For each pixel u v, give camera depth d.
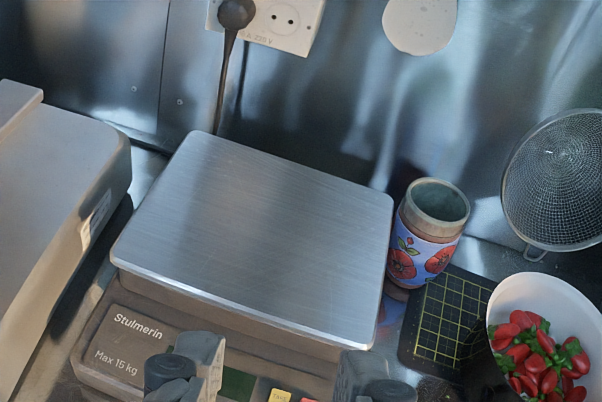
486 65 0.536
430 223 0.516
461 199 0.555
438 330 0.570
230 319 0.446
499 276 0.664
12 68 0.659
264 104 0.631
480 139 0.603
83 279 0.504
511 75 0.537
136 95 0.656
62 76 0.655
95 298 0.492
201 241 0.458
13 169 0.471
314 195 0.539
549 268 0.703
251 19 0.501
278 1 0.500
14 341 0.364
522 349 0.538
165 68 0.620
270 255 0.466
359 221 0.528
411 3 0.425
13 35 0.619
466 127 0.596
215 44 0.585
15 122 0.509
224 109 0.647
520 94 0.550
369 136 0.633
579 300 0.545
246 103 0.635
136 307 0.450
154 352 0.421
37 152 0.498
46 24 0.600
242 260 0.454
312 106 0.620
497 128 0.587
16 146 0.495
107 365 0.399
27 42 0.624
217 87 0.626
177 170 0.515
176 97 0.647
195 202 0.490
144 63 0.620
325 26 0.546
